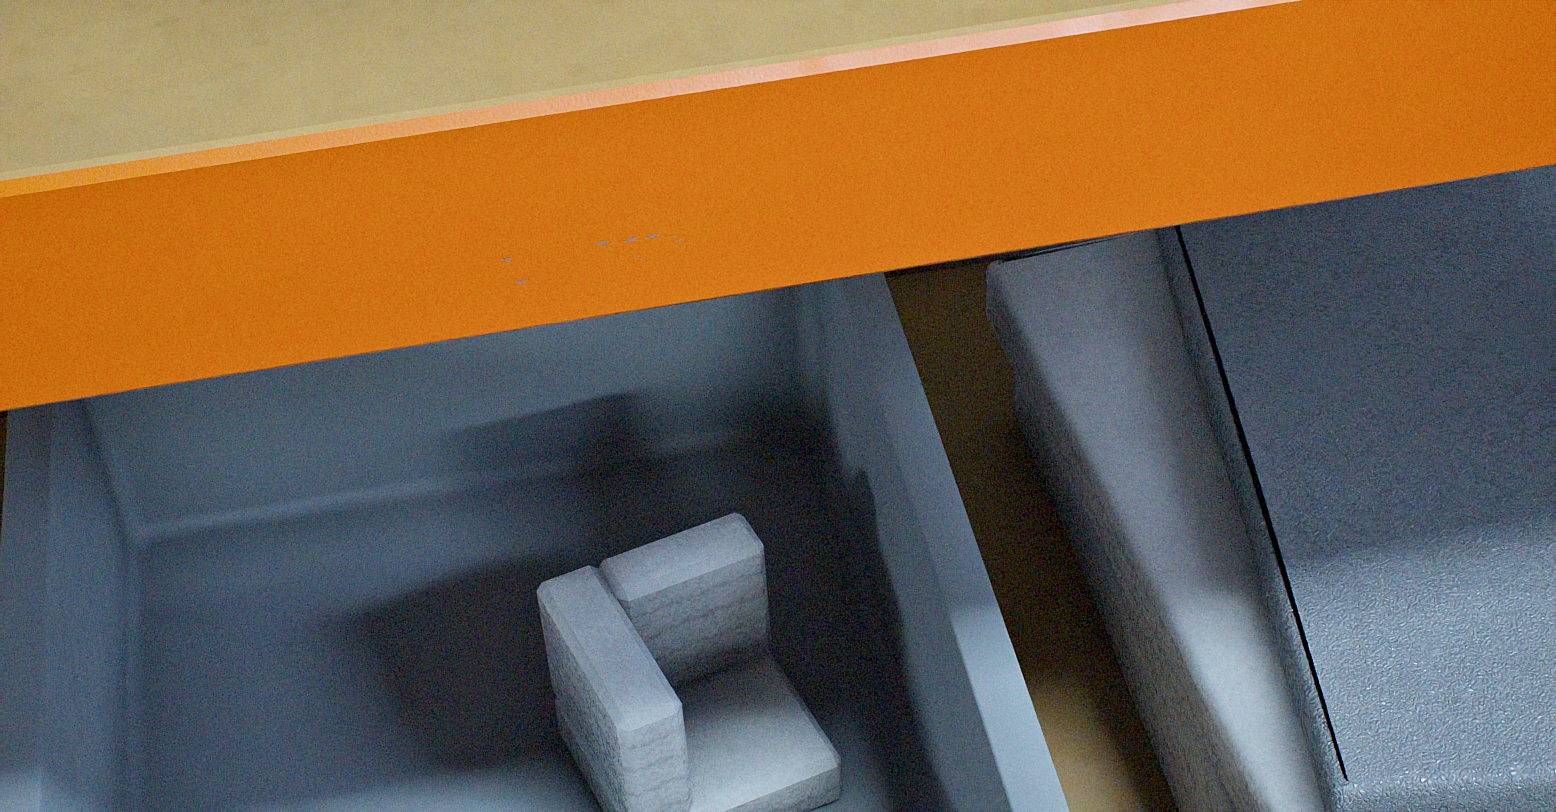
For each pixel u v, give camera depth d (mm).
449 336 494
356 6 492
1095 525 917
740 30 478
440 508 1038
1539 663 797
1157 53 481
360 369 1005
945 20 476
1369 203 969
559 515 1030
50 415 913
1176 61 482
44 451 899
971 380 1080
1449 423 879
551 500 1037
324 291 483
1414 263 942
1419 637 808
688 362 1029
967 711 807
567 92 468
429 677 970
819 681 956
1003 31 474
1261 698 821
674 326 1017
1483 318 917
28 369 483
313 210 472
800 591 991
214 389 999
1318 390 895
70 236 467
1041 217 500
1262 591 845
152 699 971
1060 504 1006
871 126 480
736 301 1014
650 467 1048
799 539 1012
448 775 935
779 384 1044
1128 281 977
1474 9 486
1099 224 503
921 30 474
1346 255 948
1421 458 867
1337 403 890
